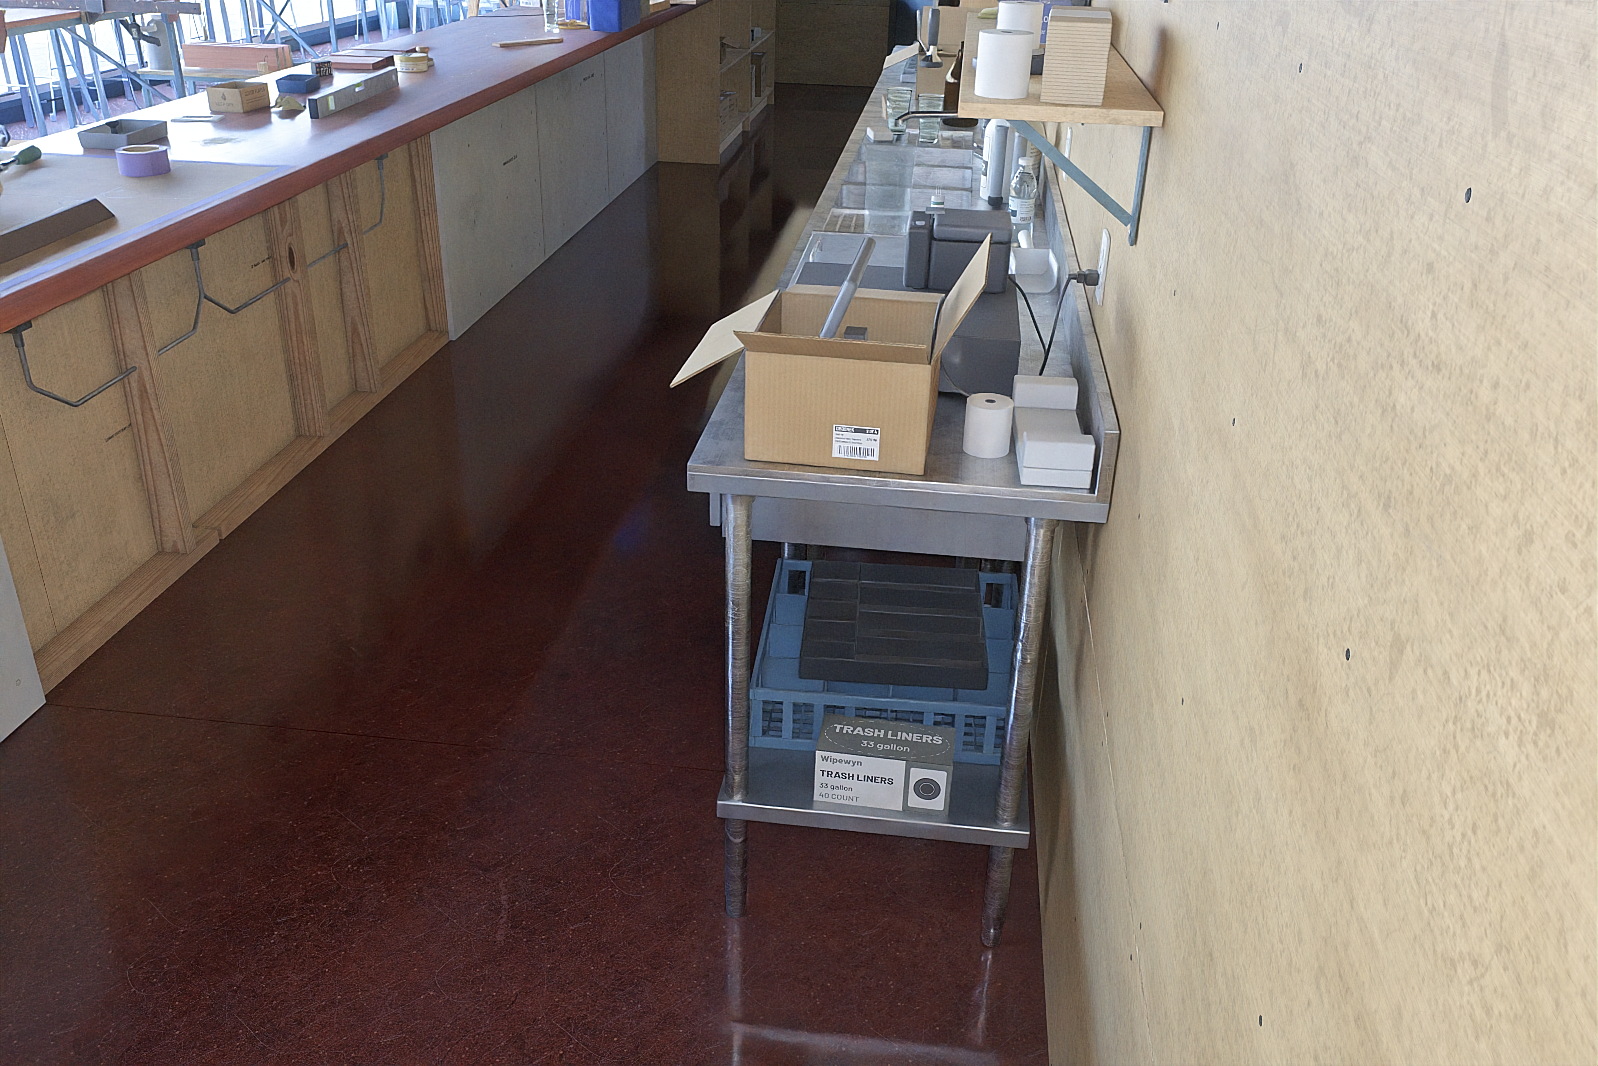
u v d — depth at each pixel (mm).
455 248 5111
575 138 6591
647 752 2813
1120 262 2003
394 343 4883
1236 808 1036
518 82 4227
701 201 7457
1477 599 617
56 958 2248
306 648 3147
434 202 4943
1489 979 573
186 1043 2095
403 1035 2120
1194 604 1258
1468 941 597
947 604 2607
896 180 3989
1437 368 689
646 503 3910
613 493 3967
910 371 1861
